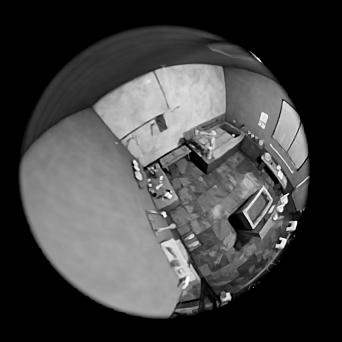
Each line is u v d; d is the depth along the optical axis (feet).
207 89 4.509
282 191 2.739
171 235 4.243
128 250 1.374
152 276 1.130
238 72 1.899
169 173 8.656
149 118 5.126
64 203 0.722
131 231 1.957
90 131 2.349
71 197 0.926
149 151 7.131
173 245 2.532
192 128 7.051
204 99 5.209
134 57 0.674
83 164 1.584
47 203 0.377
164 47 0.502
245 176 5.737
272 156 3.655
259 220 2.391
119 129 4.779
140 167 5.145
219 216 5.254
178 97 4.626
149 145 6.710
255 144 4.707
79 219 0.869
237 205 5.024
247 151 6.133
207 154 5.947
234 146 6.176
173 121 4.914
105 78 1.036
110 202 1.944
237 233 3.922
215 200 5.994
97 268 0.482
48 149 0.575
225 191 5.994
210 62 1.901
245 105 4.006
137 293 0.436
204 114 6.376
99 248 0.844
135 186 4.090
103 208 1.598
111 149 3.581
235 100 4.635
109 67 0.627
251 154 5.745
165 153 8.049
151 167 6.527
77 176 1.270
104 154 2.807
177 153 7.672
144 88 3.515
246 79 1.868
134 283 0.667
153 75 3.013
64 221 0.561
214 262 3.369
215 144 6.546
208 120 7.005
